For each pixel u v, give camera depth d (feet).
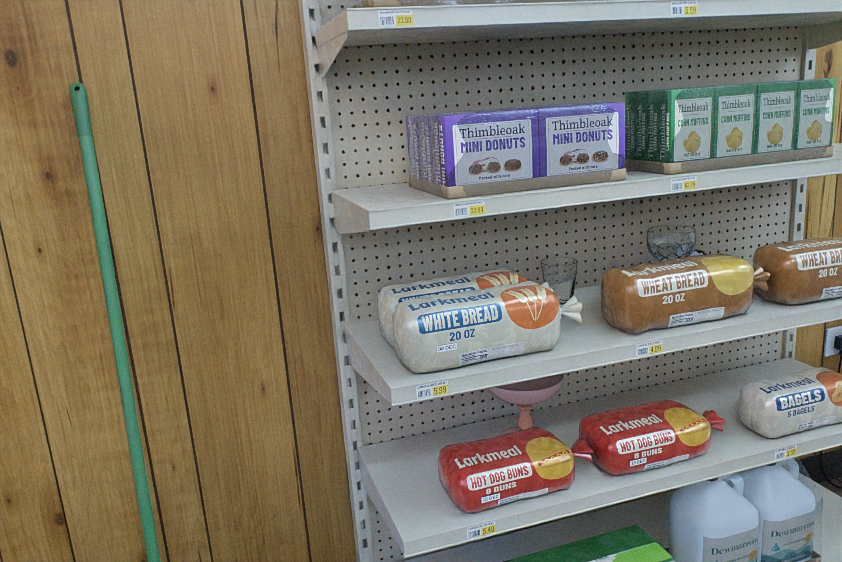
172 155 4.554
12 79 4.190
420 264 5.075
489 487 4.194
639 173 4.476
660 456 4.543
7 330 4.485
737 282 4.431
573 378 5.699
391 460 4.962
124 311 4.677
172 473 5.022
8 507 4.728
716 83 5.496
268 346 5.030
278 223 4.859
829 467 7.059
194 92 4.511
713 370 6.129
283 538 5.402
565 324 4.639
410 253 5.052
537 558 4.813
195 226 4.695
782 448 4.798
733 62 5.501
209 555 5.247
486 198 3.892
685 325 4.463
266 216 4.823
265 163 4.743
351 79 4.637
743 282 4.447
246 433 5.124
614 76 5.215
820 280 4.627
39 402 4.641
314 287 5.038
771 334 6.241
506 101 5.000
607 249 5.528
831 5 4.436
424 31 3.909
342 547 5.577
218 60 4.513
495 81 4.942
